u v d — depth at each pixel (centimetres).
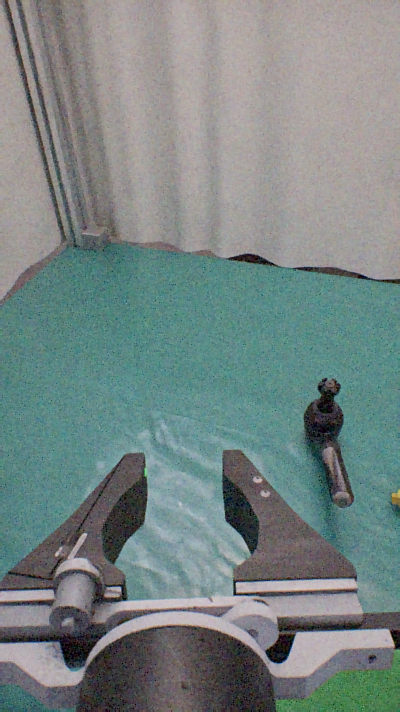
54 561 17.9
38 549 18.4
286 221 89.0
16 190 90.3
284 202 87.1
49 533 54.6
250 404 68.1
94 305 87.6
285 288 89.3
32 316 85.8
